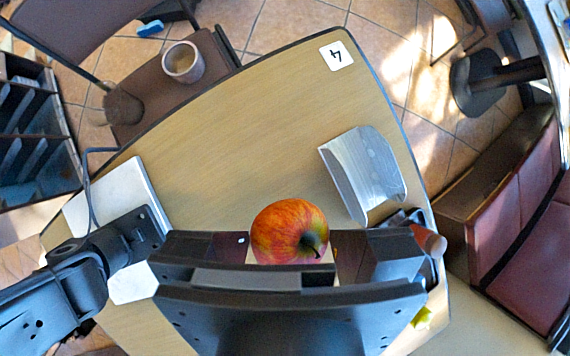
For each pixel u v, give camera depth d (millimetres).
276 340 54
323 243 175
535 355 292
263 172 285
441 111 1047
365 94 282
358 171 293
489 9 514
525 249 641
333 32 265
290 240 159
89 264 156
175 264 74
